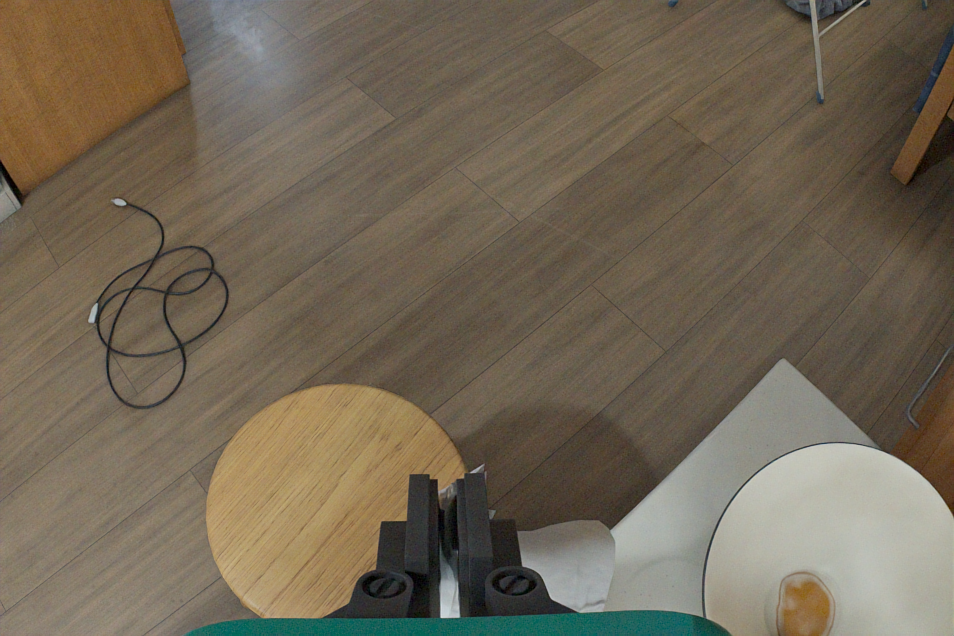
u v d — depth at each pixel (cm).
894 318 144.5
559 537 26.6
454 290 150.5
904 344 141.4
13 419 139.0
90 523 128.7
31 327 149.4
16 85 146.9
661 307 147.4
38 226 162.6
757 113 172.4
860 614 46.9
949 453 74.0
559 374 141.3
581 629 12.5
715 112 172.5
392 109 174.6
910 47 186.8
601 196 160.8
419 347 144.8
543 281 151.0
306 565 81.3
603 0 193.4
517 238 156.0
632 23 188.5
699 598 50.3
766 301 147.4
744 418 56.9
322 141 170.6
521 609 15.3
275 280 152.9
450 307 148.7
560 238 155.8
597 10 191.2
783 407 57.1
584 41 185.0
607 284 150.2
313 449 88.0
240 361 144.3
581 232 156.4
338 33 189.0
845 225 156.1
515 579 16.5
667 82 177.5
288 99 177.7
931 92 140.3
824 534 49.1
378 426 89.1
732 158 165.5
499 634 12.5
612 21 188.9
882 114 173.0
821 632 47.6
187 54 188.4
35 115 155.7
